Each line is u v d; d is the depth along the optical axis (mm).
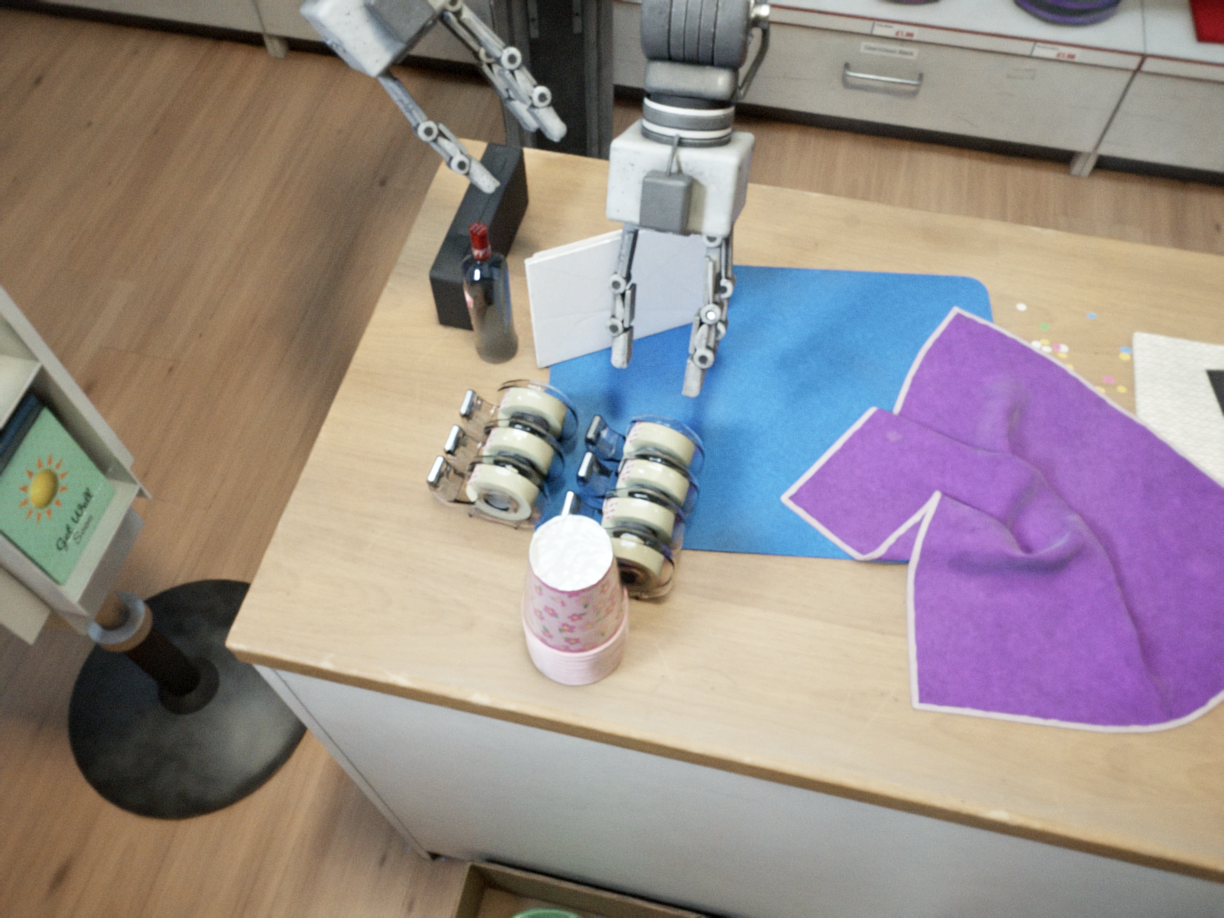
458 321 934
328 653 784
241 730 1625
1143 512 837
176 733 1619
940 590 806
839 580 813
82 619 1205
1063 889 843
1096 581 797
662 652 782
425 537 836
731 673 773
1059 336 941
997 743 744
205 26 2580
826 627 792
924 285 971
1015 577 804
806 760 738
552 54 1399
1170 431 880
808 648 783
